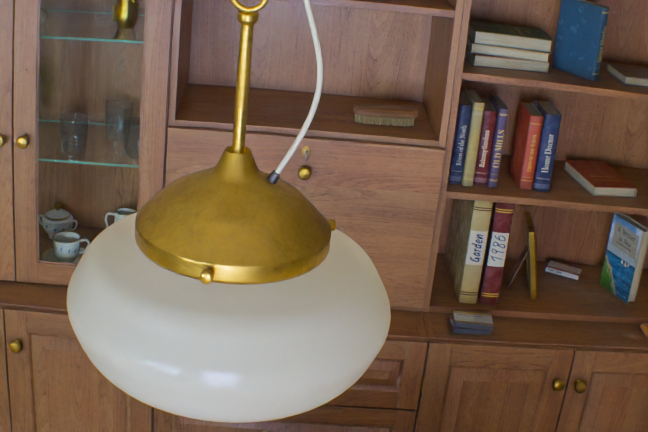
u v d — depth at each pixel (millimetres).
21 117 2468
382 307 890
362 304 856
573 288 2892
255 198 850
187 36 2650
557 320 2737
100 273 847
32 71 2424
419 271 2649
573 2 2548
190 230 830
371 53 2800
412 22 2768
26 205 2558
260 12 2750
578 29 2556
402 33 2780
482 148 2621
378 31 2777
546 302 2792
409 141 2540
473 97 2613
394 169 2541
